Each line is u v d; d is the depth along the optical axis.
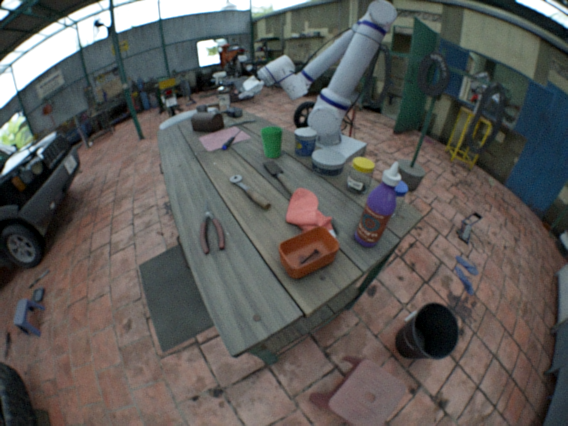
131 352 0.790
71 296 0.947
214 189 0.578
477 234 1.369
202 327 0.953
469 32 1.203
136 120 2.739
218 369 0.805
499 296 0.924
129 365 0.733
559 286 0.660
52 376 0.454
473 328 0.824
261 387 0.754
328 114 0.843
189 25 4.207
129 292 1.058
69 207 1.739
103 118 4.549
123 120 5.005
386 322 0.959
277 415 0.654
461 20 1.153
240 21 4.982
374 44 0.559
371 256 0.410
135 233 1.425
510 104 2.810
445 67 0.879
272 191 0.564
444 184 1.907
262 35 5.231
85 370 0.613
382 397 0.516
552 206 1.213
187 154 0.758
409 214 0.499
